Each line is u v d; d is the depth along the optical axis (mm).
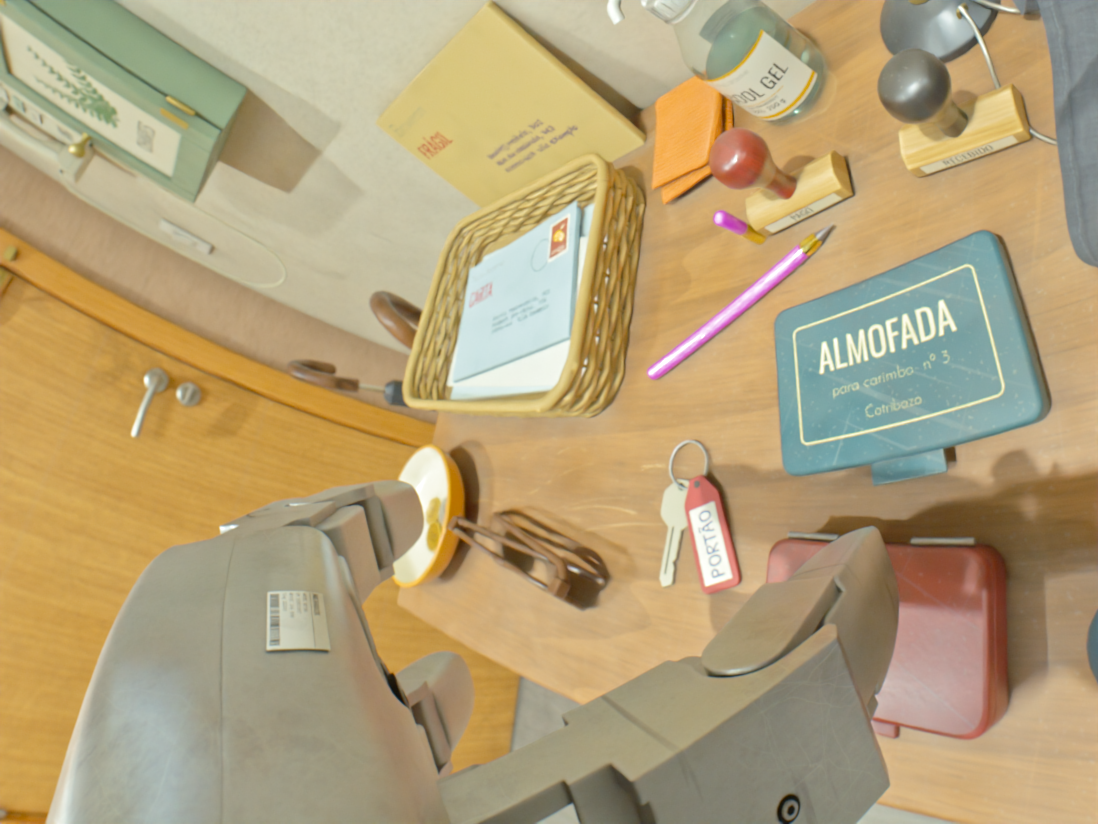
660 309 348
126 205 917
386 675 54
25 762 356
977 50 279
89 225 938
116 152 574
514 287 463
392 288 933
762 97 340
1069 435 150
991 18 278
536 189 481
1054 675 102
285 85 544
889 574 84
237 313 1081
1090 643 62
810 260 288
